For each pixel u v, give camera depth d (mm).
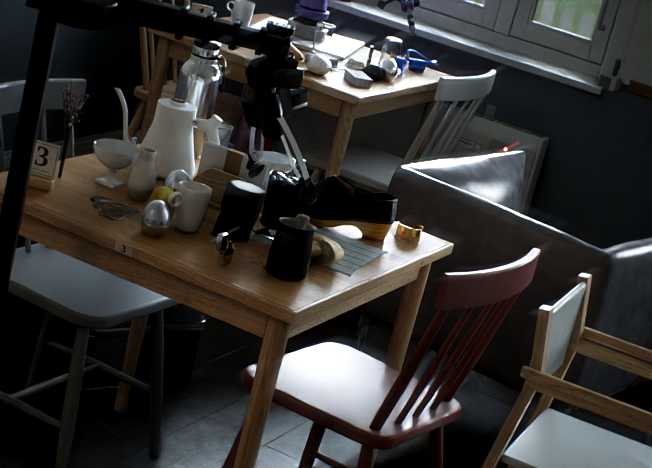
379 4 5808
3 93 3836
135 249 3322
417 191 4476
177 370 4583
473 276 3309
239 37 3033
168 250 3344
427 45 6042
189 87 3961
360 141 6122
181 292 3338
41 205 3423
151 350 4032
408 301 3879
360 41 6161
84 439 4135
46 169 3516
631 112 5739
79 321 3685
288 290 3288
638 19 5673
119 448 4134
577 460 3316
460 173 4666
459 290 3297
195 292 3323
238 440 3637
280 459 4295
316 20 5767
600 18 5838
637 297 4363
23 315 4575
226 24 3026
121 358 4434
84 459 4032
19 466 3919
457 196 4408
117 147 3697
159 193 3555
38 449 4025
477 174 4730
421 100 5728
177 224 3472
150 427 4109
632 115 5739
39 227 3472
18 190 3174
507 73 5921
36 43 3087
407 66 5817
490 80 5459
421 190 4469
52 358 4471
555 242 4245
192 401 4510
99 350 4374
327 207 3715
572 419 3521
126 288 3902
